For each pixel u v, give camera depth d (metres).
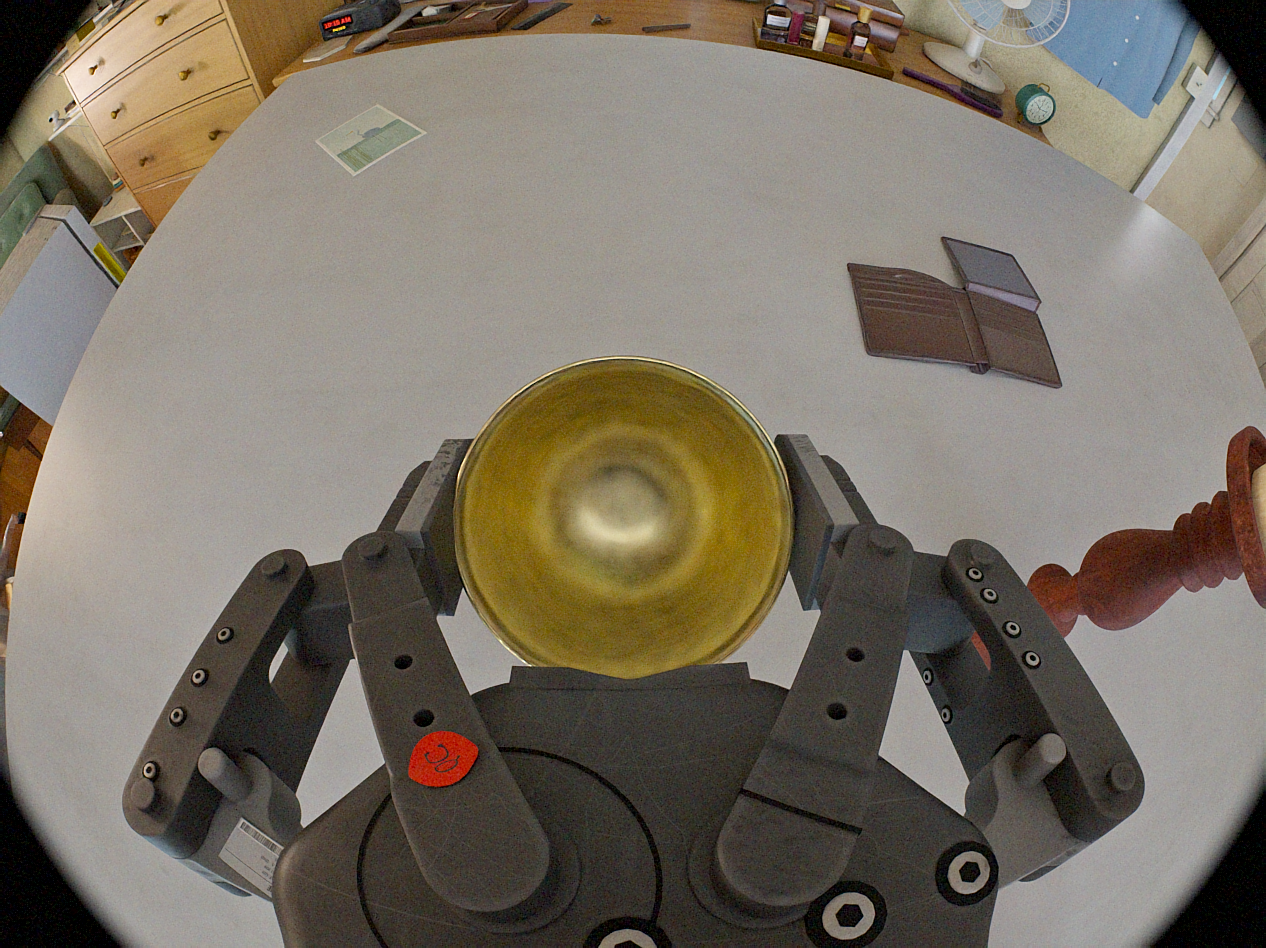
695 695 0.060
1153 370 0.391
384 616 0.063
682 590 0.140
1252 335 0.913
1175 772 0.219
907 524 0.317
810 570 0.097
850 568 0.078
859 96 0.545
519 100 0.503
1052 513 0.322
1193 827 0.183
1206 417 0.373
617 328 0.370
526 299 0.379
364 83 0.551
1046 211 0.482
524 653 0.105
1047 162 0.545
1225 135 0.820
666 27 0.711
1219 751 0.213
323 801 0.236
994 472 0.334
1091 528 0.317
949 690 0.076
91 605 0.263
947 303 0.382
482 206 0.423
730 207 0.427
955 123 0.547
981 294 0.391
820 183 0.451
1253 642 0.255
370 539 0.081
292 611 0.071
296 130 0.507
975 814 0.050
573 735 0.055
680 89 0.518
